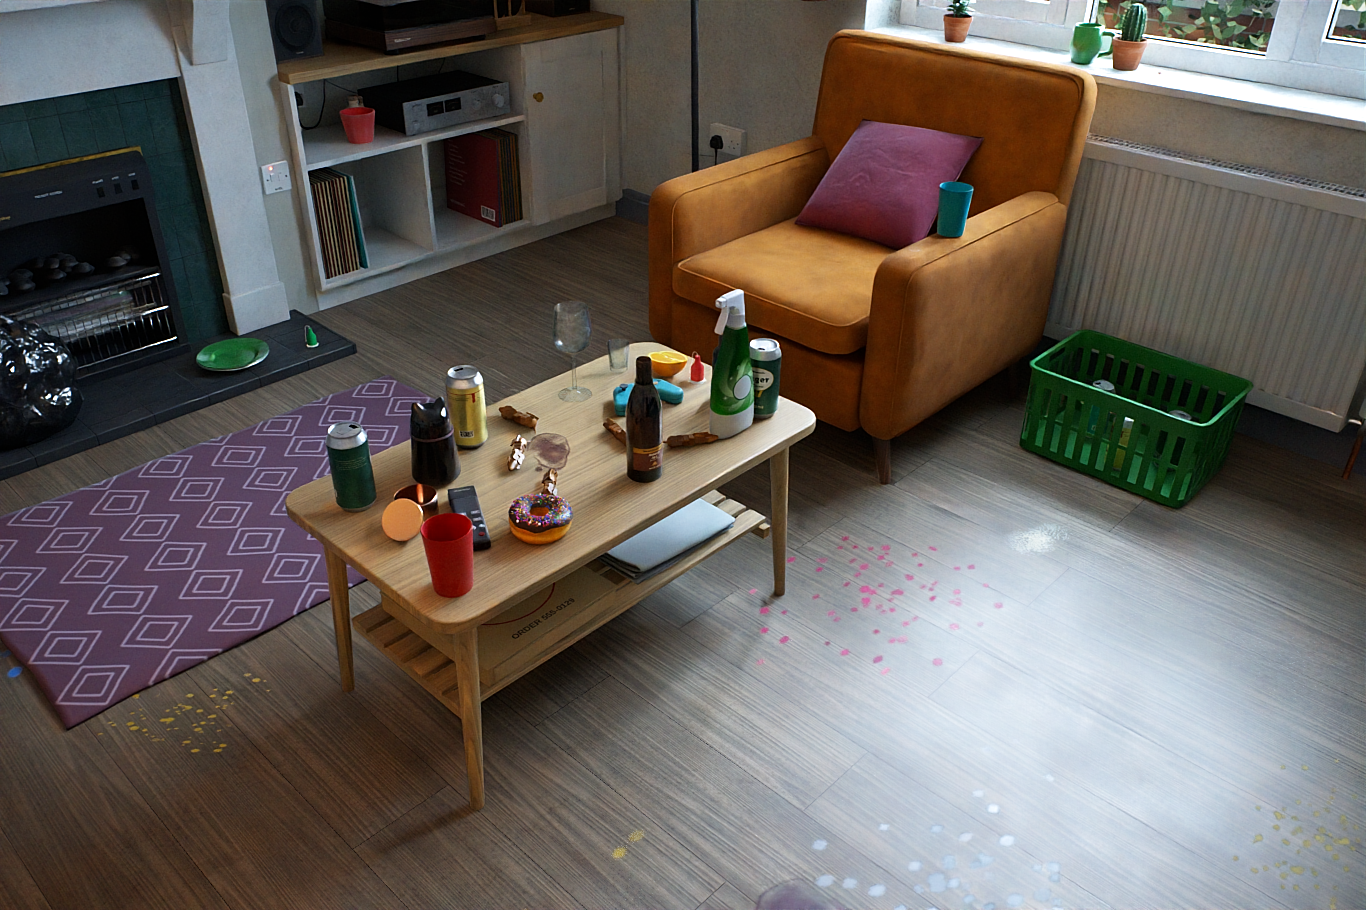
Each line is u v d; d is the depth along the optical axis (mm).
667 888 1748
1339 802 1907
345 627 2036
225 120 3115
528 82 3818
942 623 2303
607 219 4398
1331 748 2013
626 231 4283
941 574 2446
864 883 1759
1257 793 1922
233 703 2088
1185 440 2585
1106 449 2816
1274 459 2875
